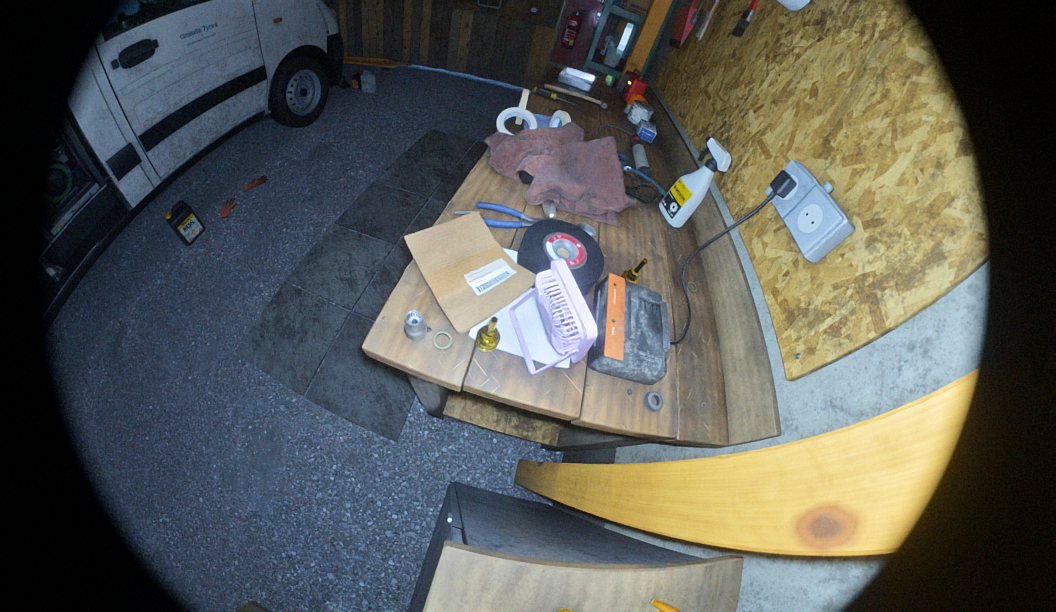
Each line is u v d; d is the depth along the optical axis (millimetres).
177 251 1131
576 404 366
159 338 830
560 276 327
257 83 1373
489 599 173
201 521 489
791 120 381
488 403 977
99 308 699
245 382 915
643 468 336
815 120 318
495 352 390
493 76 3503
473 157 2245
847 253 246
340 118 2326
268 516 636
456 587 177
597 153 572
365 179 1844
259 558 513
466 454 1007
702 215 670
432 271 442
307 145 1988
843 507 80
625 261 558
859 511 67
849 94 234
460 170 2098
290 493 724
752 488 166
